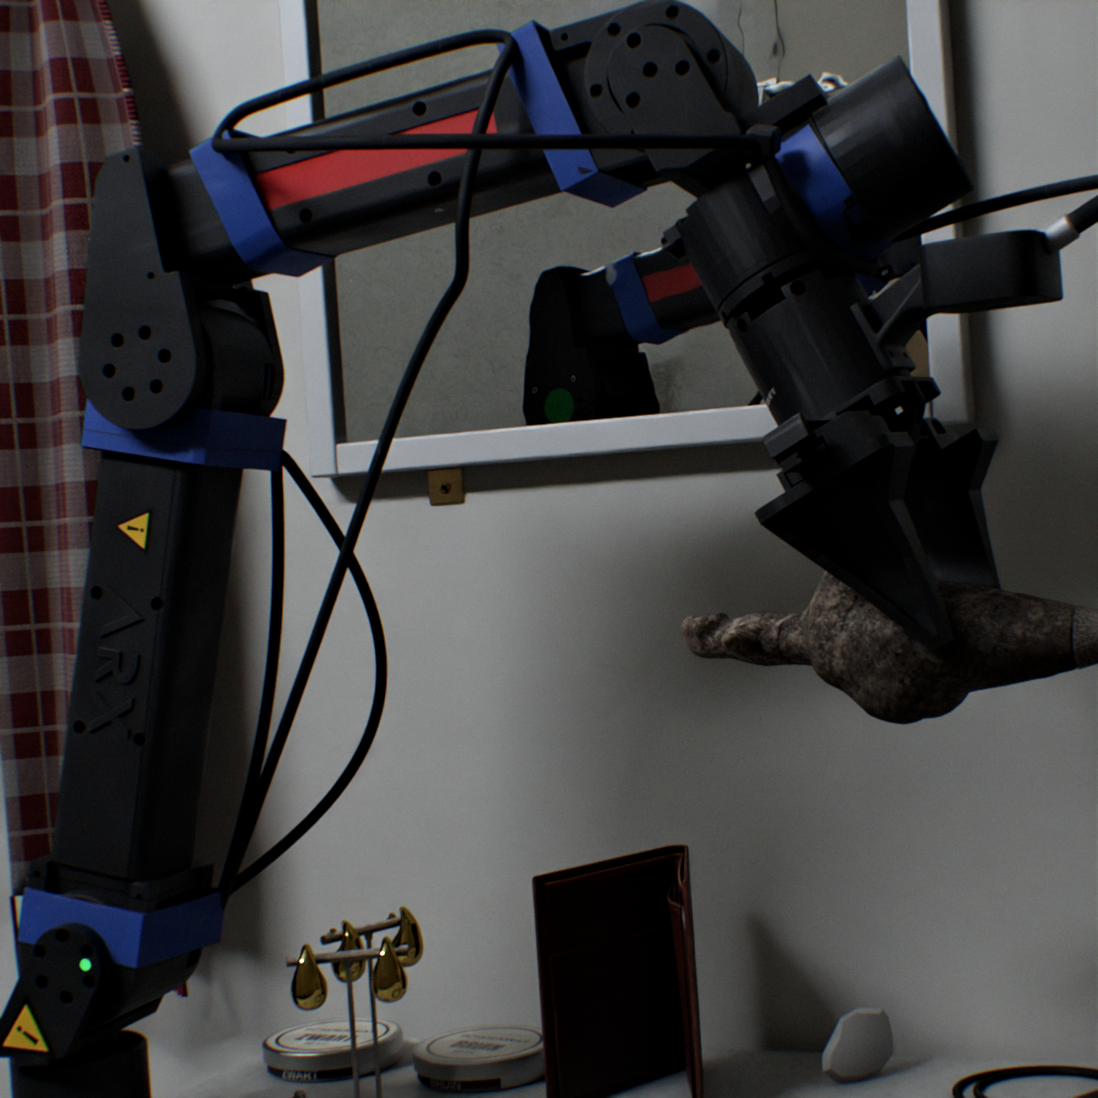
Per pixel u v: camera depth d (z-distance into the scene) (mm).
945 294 740
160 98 1156
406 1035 1118
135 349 828
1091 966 974
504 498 1083
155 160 838
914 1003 1008
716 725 1042
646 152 772
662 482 1048
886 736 1008
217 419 840
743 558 1033
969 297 735
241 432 858
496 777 1091
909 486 820
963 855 995
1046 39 966
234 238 831
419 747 1108
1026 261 727
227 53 1138
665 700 1052
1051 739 977
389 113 812
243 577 1147
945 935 1000
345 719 1125
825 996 1025
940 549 811
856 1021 957
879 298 775
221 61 1140
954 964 999
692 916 986
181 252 839
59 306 1108
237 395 858
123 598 851
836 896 1021
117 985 852
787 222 766
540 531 1076
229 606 1151
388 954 879
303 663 871
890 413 787
